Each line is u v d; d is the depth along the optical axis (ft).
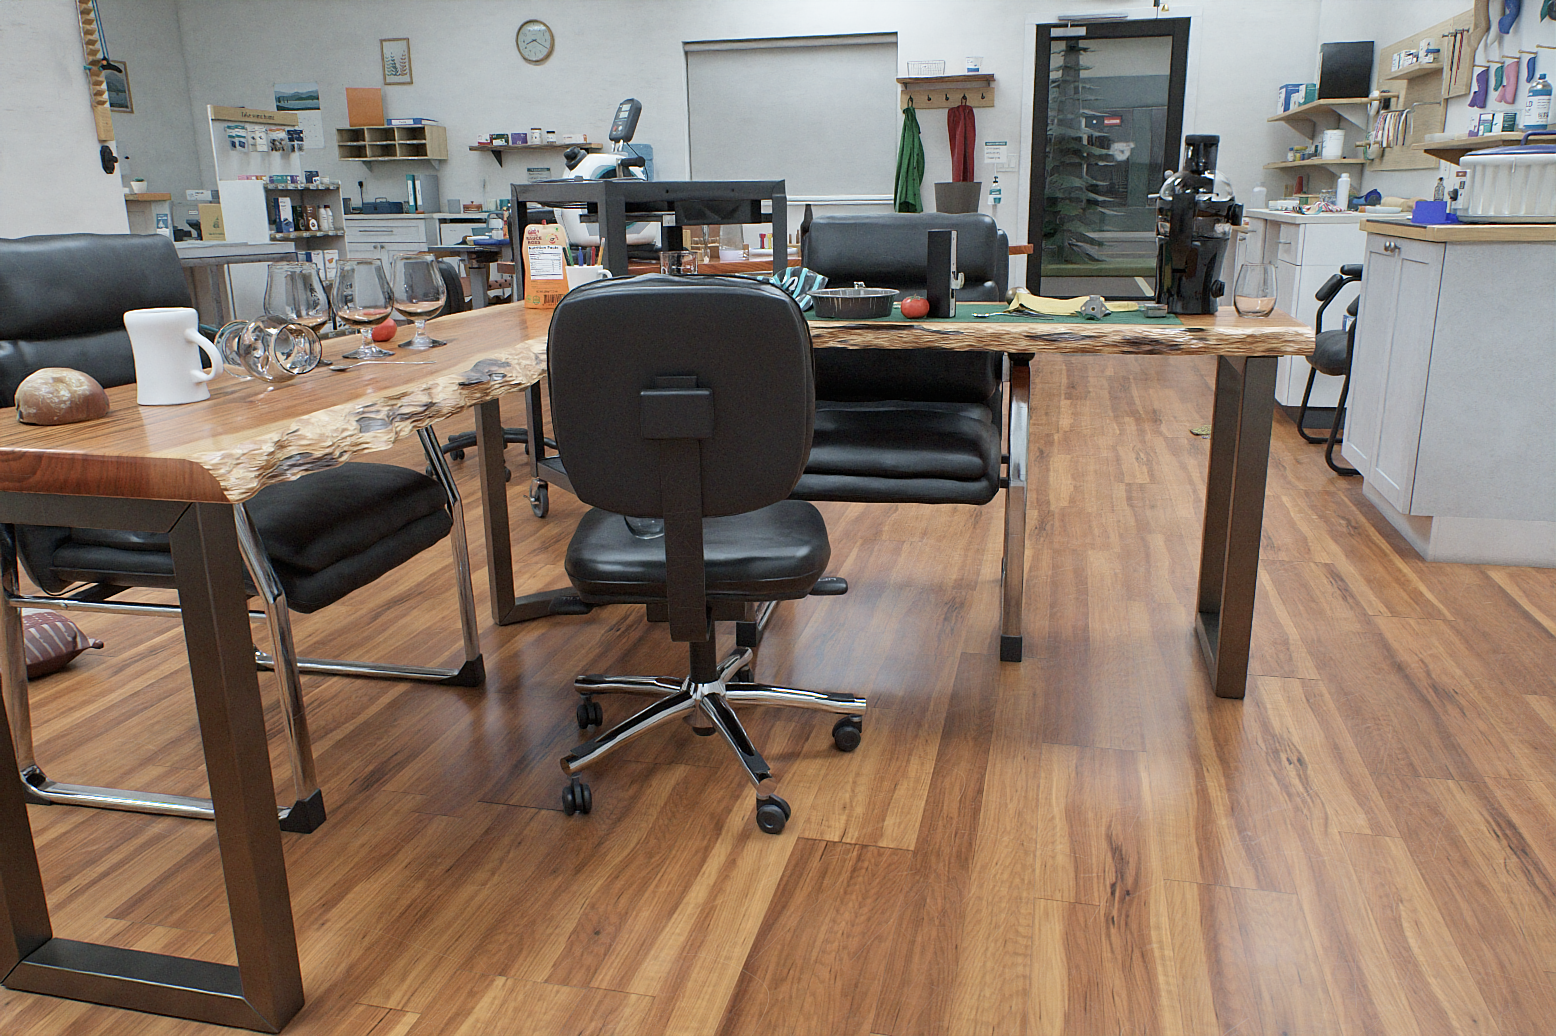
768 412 5.617
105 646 9.133
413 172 30.467
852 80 27.585
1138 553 11.067
